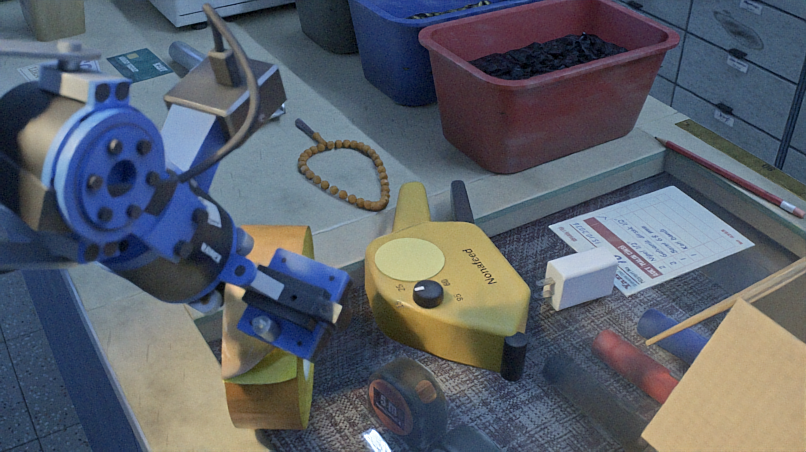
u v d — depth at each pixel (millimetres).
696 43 2307
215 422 554
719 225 744
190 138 391
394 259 632
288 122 890
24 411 1743
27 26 1111
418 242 649
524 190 787
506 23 861
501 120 758
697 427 451
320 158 831
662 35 831
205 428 550
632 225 743
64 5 1054
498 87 724
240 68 409
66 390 1797
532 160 808
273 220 744
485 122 770
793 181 804
